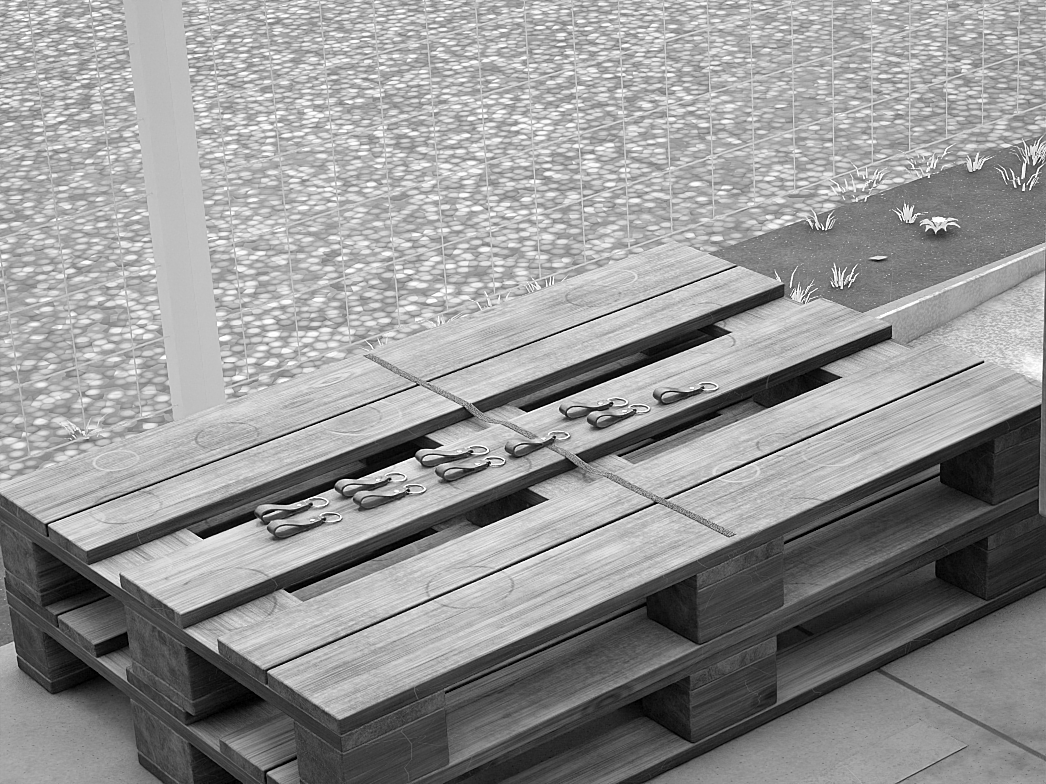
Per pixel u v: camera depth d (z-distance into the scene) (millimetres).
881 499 3684
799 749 3387
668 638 3327
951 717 3434
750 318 3962
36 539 3477
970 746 3370
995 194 5111
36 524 3462
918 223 4998
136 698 3382
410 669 3054
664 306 3965
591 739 3395
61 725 3540
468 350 3860
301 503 3432
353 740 2988
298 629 3152
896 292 4707
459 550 3308
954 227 4970
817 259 4865
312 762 3047
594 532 3331
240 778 3203
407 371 3805
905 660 3569
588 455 3552
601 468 3541
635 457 3791
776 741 3407
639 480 3454
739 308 3976
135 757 3458
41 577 3517
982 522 3589
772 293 4011
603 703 3226
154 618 3264
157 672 3305
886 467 3447
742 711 3408
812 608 3431
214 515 3475
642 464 3495
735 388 3693
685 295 3998
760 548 3322
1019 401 3602
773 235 4984
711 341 3840
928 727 3413
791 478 3434
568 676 3258
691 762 3374
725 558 3286
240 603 3255
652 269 4098
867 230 4980
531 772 3333
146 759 3416
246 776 3187
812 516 3366
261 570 3290
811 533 3602
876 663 3545
